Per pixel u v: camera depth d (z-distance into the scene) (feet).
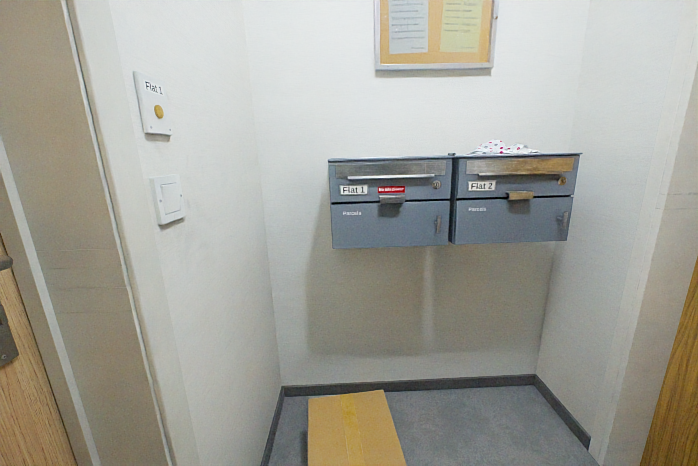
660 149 2.898
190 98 2.278
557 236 3.410
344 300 4.599
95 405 1.727
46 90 1.315
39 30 1.258
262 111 3.893
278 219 4.253
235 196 3.153
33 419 1.543
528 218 3.345
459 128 4.027
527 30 3.760
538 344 4.911
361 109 3.927
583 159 3.897
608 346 3.612
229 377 2.833
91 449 1.768
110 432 1.777
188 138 2.229
